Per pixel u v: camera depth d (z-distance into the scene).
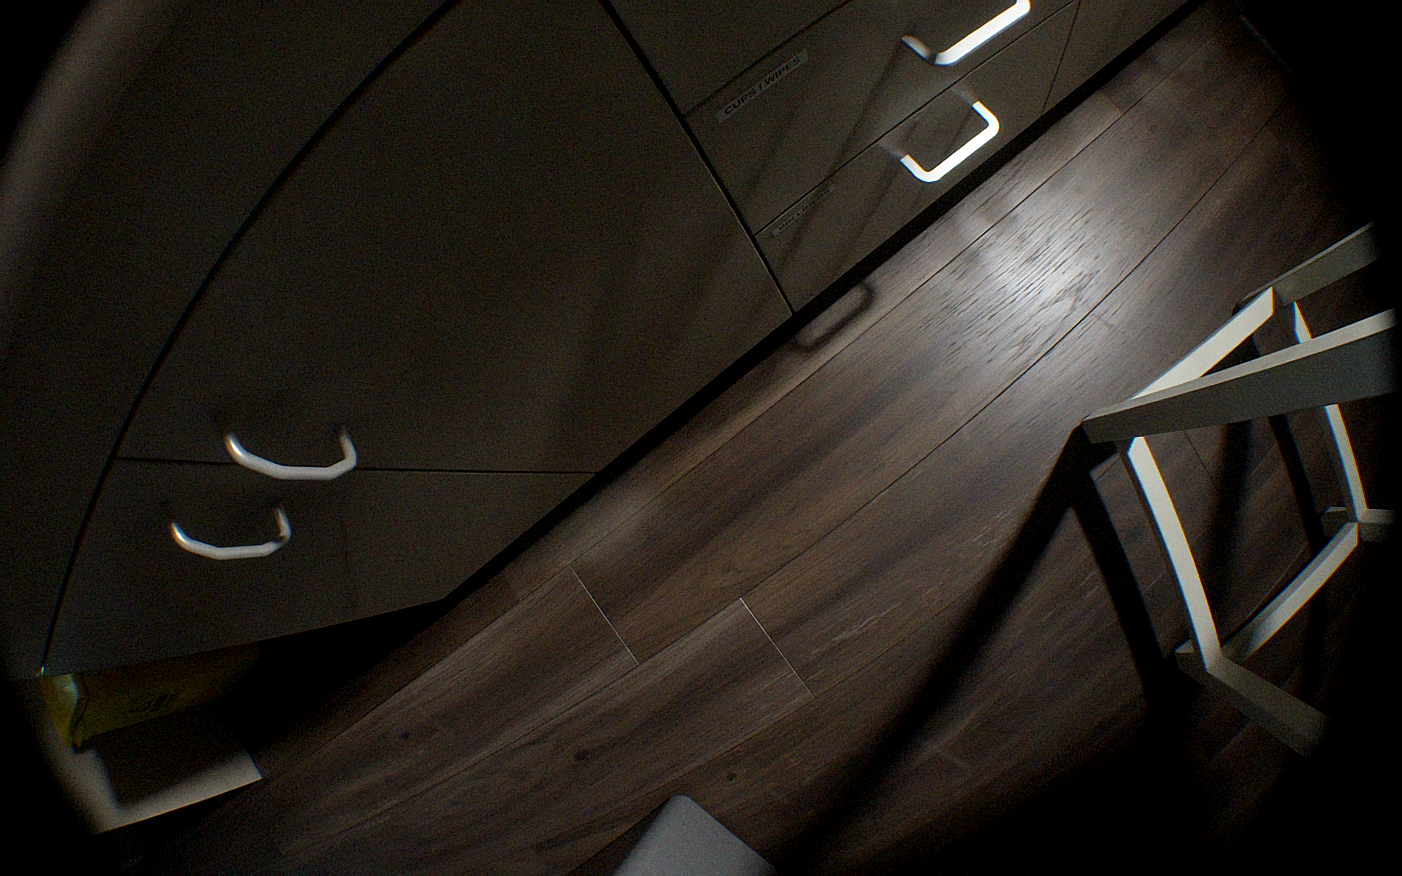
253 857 1.194
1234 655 0.560
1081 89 0.788
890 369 0.858
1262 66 0.662
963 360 0.830
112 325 0.185
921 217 0.857
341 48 0.173
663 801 0.900
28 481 0.190
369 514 0.504
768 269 0.646
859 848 0.809
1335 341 0.216
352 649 1.085
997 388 0.814
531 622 0.980
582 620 0.957
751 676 0.880
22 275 0.112
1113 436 0.657
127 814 0.757
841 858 0.814
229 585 0.427
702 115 0.340
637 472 0.948
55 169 0.101
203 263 0.203
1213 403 0.391
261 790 1.172
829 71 0.368
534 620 0.979
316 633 1.116
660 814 0.819
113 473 0.242
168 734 1.009
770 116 0.379
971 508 0.814
